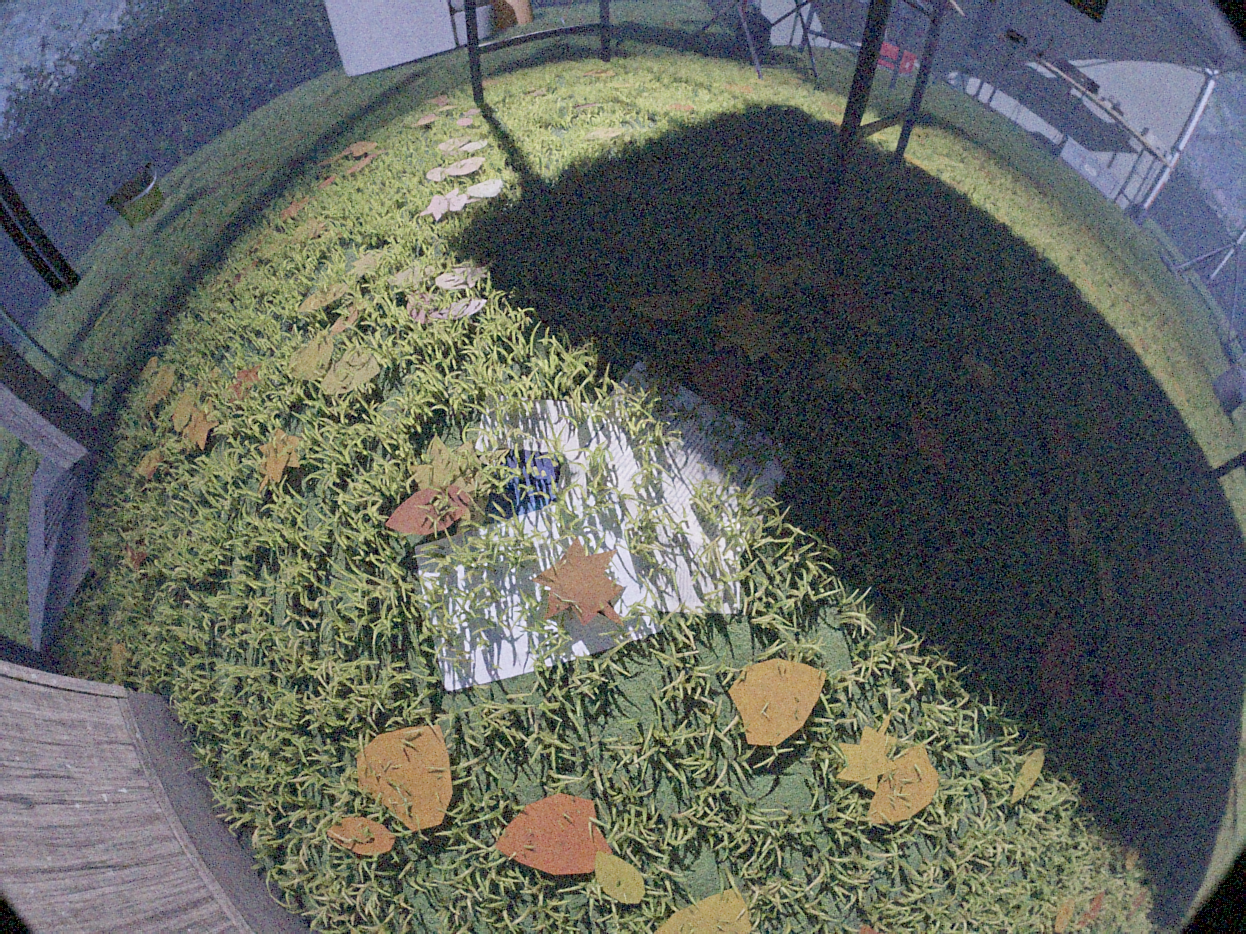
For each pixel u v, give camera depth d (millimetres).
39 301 1046
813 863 232
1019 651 308
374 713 295
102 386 553
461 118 893
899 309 549
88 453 404
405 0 1149
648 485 425
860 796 267
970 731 264
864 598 362
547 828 258
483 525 408
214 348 545
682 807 281
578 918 223
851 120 446
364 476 402
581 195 682
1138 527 326
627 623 363
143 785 153
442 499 397
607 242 596
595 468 434
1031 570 342
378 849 233
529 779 296
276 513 375
